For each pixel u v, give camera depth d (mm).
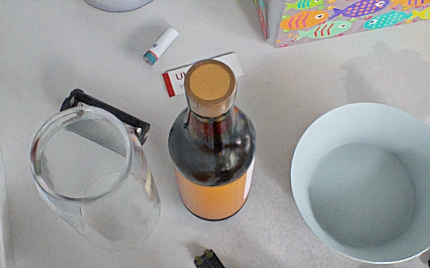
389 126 569
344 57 638
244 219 570
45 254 558
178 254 558
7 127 609
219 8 663
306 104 617
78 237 564
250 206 575
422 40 646
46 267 553
